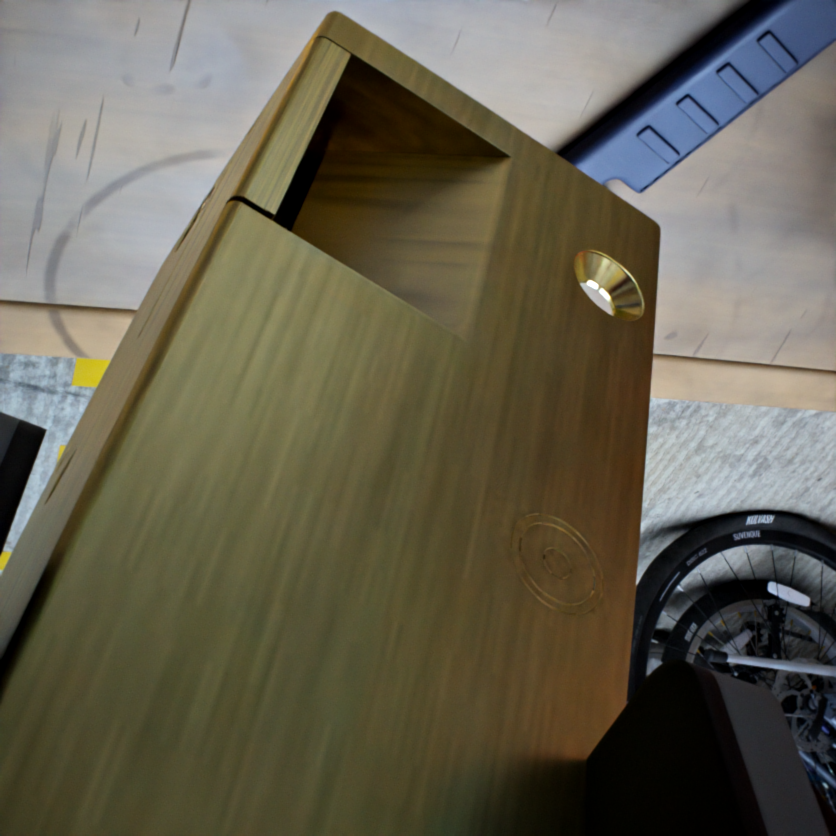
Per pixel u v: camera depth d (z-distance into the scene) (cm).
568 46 29.1
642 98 30.2
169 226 30.9
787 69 29.7
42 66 26.6
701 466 209.5
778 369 40.4
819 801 8.3
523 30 28.5
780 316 38.3
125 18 26.2
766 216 34.8
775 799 7.4
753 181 33.7
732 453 208.5
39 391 164.7
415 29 28.0
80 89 27.3
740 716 8.0
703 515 221.3
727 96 30.1
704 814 7.4
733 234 35.1
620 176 31.5
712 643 260.6
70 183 29.2
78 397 167.1
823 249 36.3
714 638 259.0
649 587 210.7
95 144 28.5
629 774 8.4
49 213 29.7
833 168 33.8
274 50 27.6
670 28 29.3
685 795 7.7
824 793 307.9
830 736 210.3
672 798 7.8
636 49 29.6
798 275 37.0
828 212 35.2
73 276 31.4
